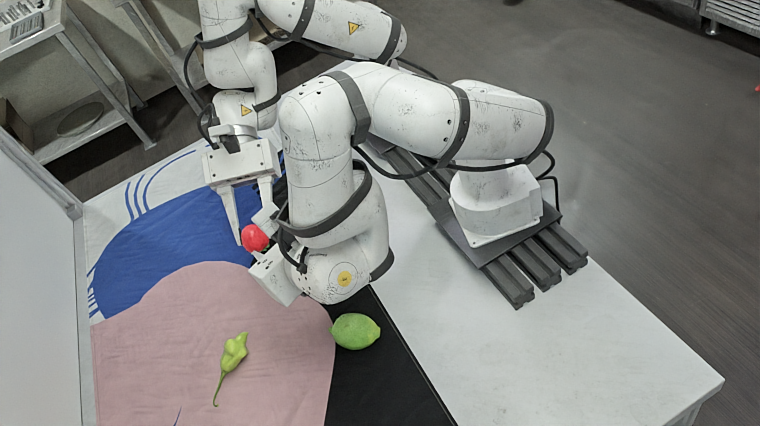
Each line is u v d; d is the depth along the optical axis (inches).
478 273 36.24
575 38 109.35
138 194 53.86
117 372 39.19
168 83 145.00
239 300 40.57
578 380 29.66
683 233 72.81
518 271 33.61
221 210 48.42
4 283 37.61
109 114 125.53
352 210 24.44
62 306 43.19
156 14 133.27
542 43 111.38
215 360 37.45
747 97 85.85
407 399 31.66
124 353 40.23
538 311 33.13
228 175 37.29
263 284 29.71
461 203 34.50
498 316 33.67
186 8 135.55
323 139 21.77
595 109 93.80
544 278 32.78
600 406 28.43
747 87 87.29
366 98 22.72
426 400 31.30
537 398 29.63
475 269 36.52
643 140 85.94
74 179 127.69
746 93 86.48
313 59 133.99
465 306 34.81
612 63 100.84
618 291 32.52
